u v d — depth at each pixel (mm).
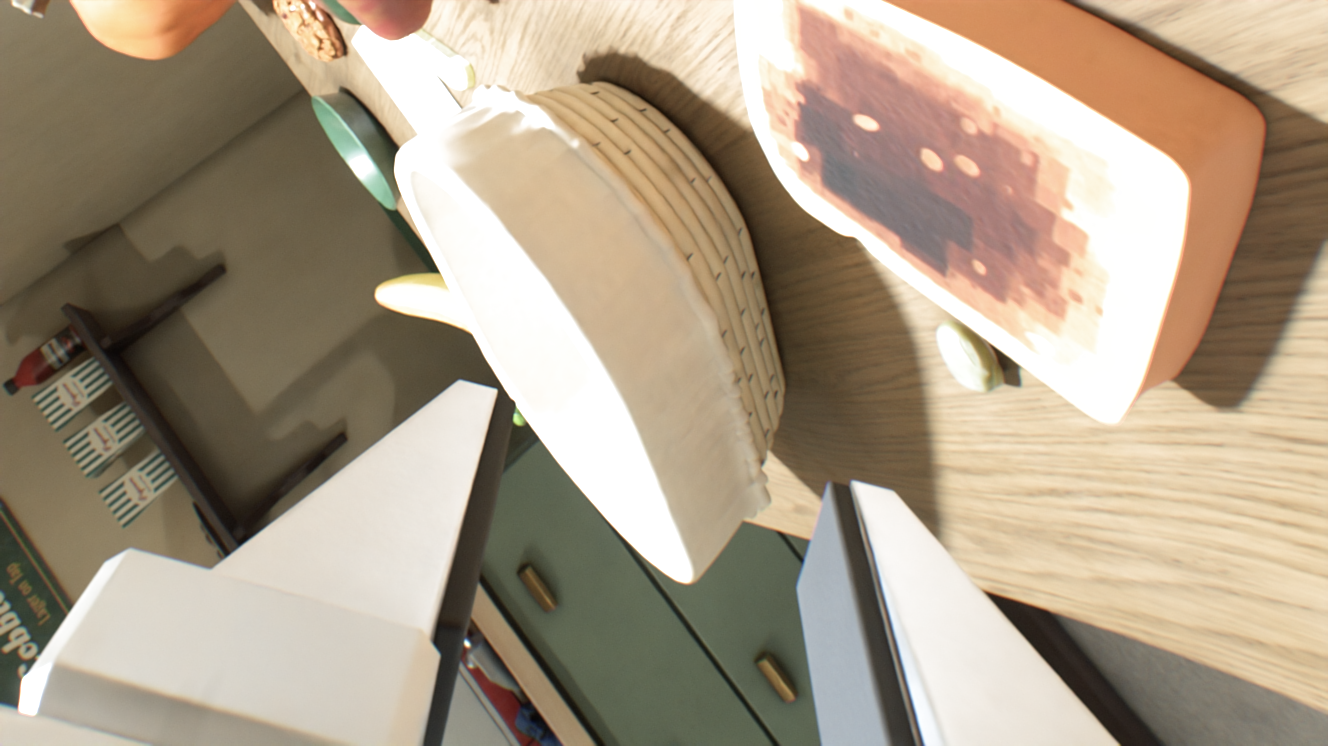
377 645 67
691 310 409
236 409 2699
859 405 466
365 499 85
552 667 2093
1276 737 1938
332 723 61
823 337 455
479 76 627
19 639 2503
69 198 2317
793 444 563
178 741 60
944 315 366
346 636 67
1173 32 226
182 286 2756
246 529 2429
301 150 2887
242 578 74
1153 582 361
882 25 265
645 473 428
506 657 2056
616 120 438
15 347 2666
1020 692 79
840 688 88
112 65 1848
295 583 74
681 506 446
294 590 74
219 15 970
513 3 515
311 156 2887
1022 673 81
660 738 2088
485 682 2195
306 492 2672
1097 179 237
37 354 2554
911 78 268
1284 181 227
